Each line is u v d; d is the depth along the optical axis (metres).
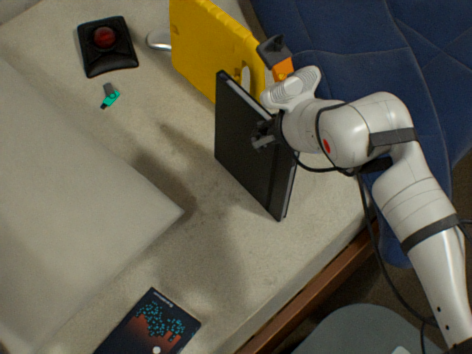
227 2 1.552
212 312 1.151
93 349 1.107
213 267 1.196
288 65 0.893
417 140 0.726
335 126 0.734
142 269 1.190
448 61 1.453
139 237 1.146
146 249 1.211
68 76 1.417
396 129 0.729
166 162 1.312
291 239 1.231
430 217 0.684
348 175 0.791
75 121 1.259
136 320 1.113
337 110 0.748
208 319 1.144
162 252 1.209
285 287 1.226
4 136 1.192
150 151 1.325
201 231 1.234
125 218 1.140
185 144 1.336
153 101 1.391
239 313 1.159
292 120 0.885
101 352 1.080
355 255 1.405
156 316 1.118
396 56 1.410
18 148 1.176
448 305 0.654
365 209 0.794
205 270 1.192
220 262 1.202
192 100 1.395
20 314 1.048
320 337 1.389
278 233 1.236
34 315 1.050
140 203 1.164
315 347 1.377
